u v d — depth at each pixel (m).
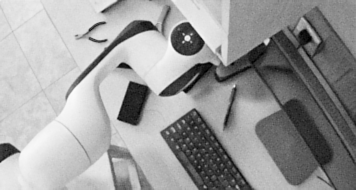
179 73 0.832
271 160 1.151
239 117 1.183
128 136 1.211
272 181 1.141
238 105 1.189
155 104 1.218
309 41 1.071
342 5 0.827
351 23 0.837
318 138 0.880
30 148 0.692
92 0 1.263
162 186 1.175
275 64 0.864
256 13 0.485
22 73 2.098
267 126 1.158
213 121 1.190
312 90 0.748
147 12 1.271
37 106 2.056
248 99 1.189
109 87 1.244
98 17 1.287
